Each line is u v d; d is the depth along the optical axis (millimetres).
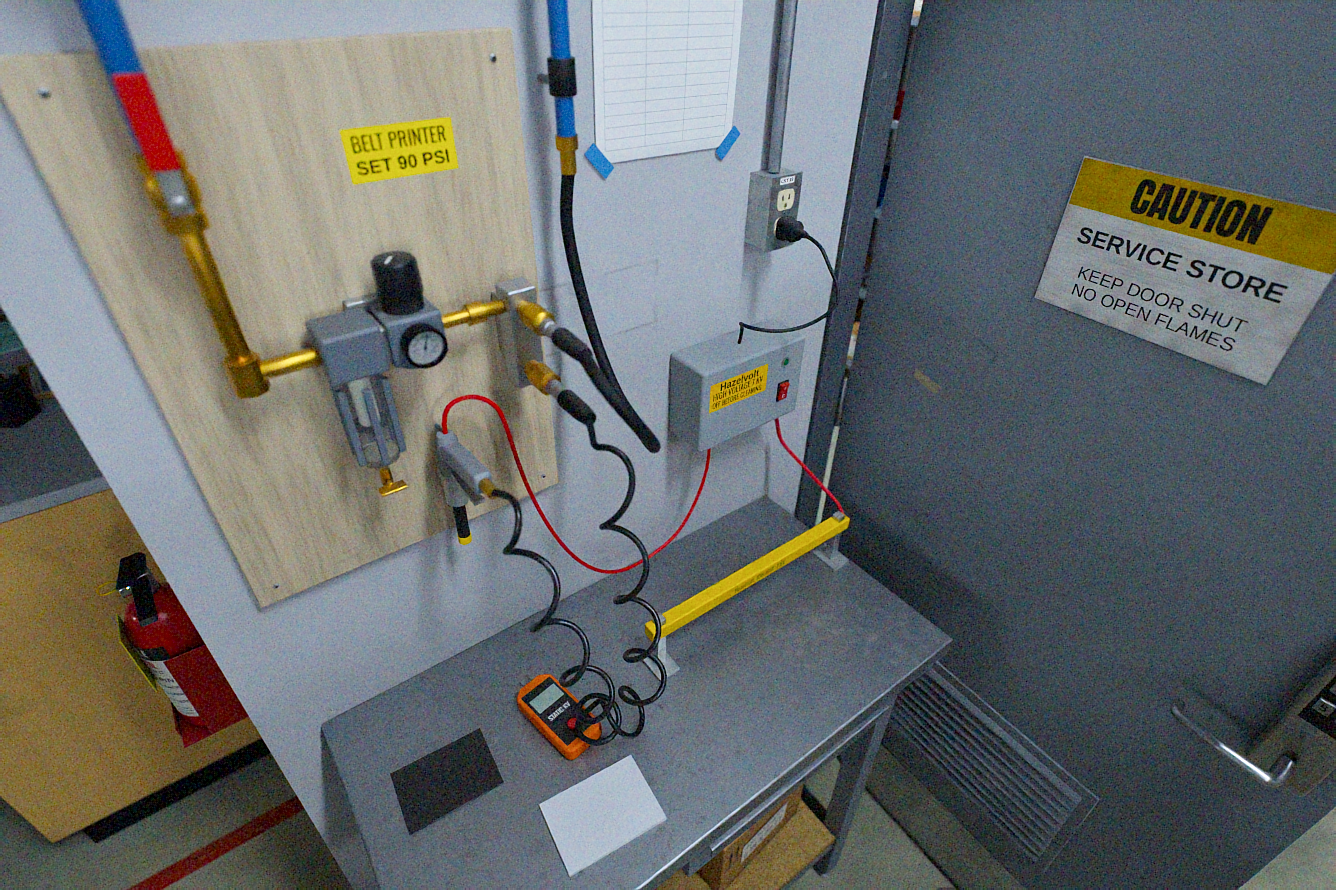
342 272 716
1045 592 1172
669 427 1168
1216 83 768
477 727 1017
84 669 1483
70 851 1710
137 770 1681
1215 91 771
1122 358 945
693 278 1036
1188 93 791
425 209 736
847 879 1673
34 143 535
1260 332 807
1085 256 940
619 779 949
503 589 1117
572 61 705
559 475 1068
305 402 759
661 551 1313
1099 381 981
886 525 1444
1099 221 911
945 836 1621
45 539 1317
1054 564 1139
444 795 932
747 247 1072
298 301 705
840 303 1263
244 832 1748
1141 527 999
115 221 587
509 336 813
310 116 634
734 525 1373
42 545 1319
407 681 1079
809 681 1085
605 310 966
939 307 1162
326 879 1663
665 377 1103
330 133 650
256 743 1871
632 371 1054
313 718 1009
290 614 899
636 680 1084
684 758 981
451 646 1110
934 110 1054
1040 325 1026
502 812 918
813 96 1003
